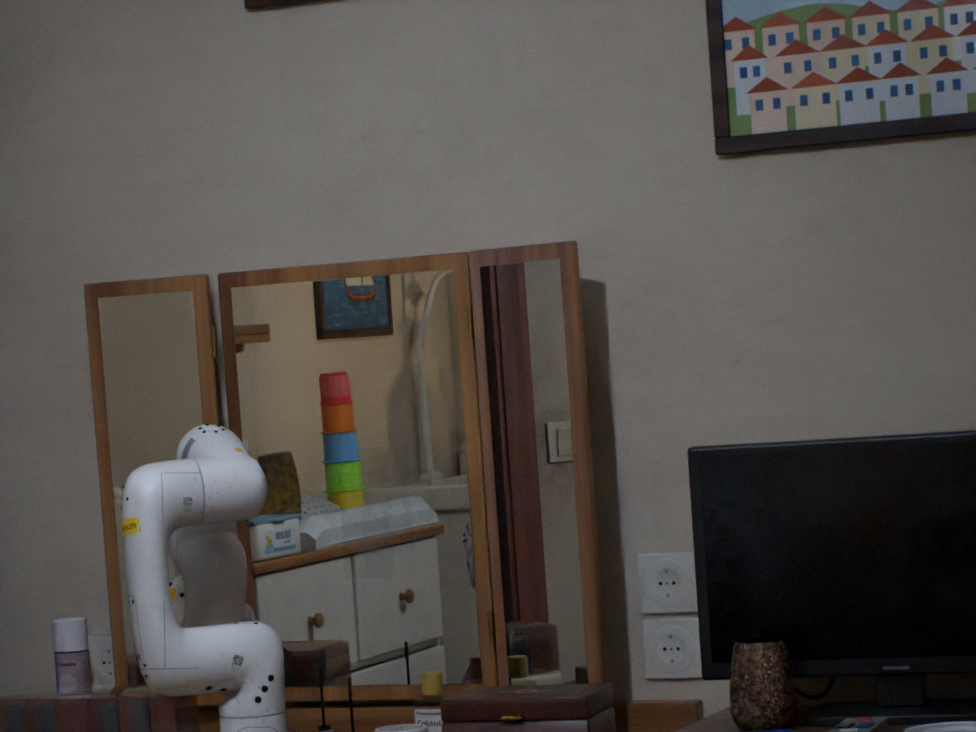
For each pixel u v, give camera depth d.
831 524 3.730
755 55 3.851
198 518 3.463
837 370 3.863
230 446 3.510
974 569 3.672
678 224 3.935
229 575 3.573
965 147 3.766
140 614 3.434
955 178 3.775
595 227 3.984
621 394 3.992
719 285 3.919
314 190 4.154
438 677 3.995
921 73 3.763
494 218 4.044
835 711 3.743
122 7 4.253
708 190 3.913
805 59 3.824
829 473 3.725
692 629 3.973
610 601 4.027
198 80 4.213
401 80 4.082
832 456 3.722
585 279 3.997
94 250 4.311
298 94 4.150
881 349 3.836
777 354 3.895
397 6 4.074
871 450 3.703
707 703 3.983
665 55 3.920
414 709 4.010
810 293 3.869
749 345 3.910
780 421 3.902
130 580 3.446
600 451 4.012
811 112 3.827
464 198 4.060
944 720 3.644
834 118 3.816
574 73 3.976
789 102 3.838
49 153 4.327
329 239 4.151
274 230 4.186
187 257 4.248
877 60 3.785
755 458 3.757
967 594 3.678
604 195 3.975
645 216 3.953
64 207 4.325
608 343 3.992
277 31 4.154
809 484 3.735
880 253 3.825
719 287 3.920
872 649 3.726
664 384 3.965
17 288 4.372
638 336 3.974
